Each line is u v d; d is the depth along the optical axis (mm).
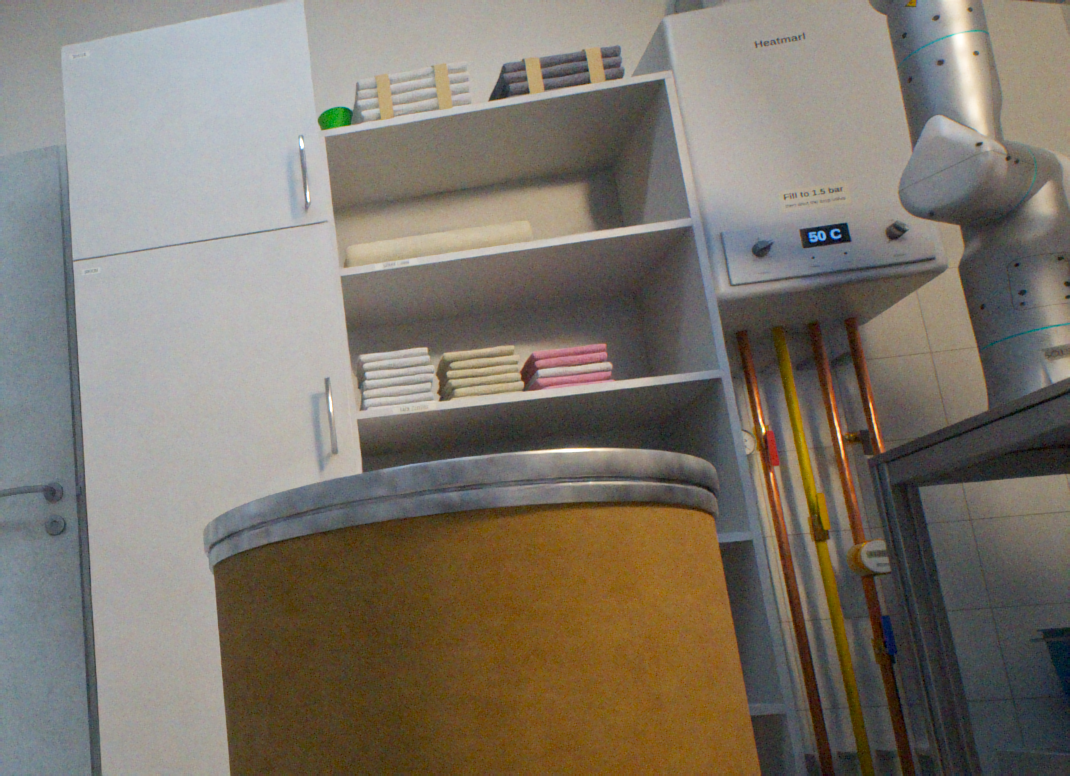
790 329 2146
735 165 1985
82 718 2221
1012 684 1985
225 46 2052
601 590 608
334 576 662
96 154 2071
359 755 635
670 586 625
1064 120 2150
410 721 618
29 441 2373
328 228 1932
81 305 2016
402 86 2138
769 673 1792
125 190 2042
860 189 1926
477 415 2029
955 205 1306
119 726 1845
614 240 1975
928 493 2078
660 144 2044
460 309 2289
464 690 607
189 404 1929
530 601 607
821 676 2060
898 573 1426
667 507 639
